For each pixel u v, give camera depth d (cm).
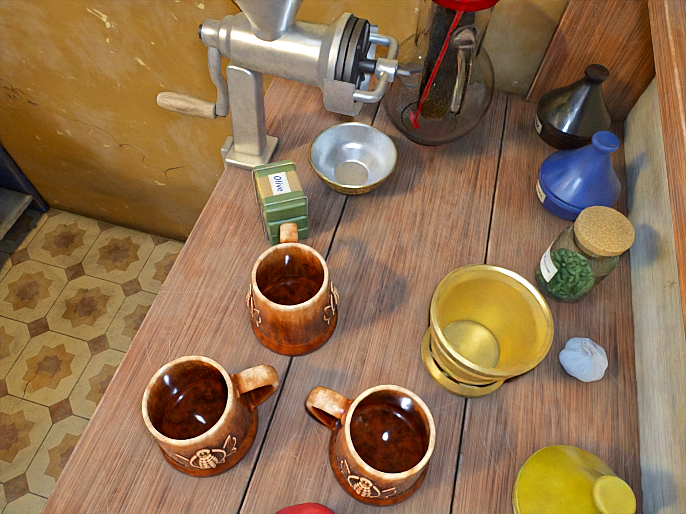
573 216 66.3
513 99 82.9
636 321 60.6
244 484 50.2
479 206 70.4
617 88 76.2
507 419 54.5
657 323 55.9
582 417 54.9
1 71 116.8
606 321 61.4
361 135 72.4
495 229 68.4
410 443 52.2
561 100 71.5
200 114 68.6
